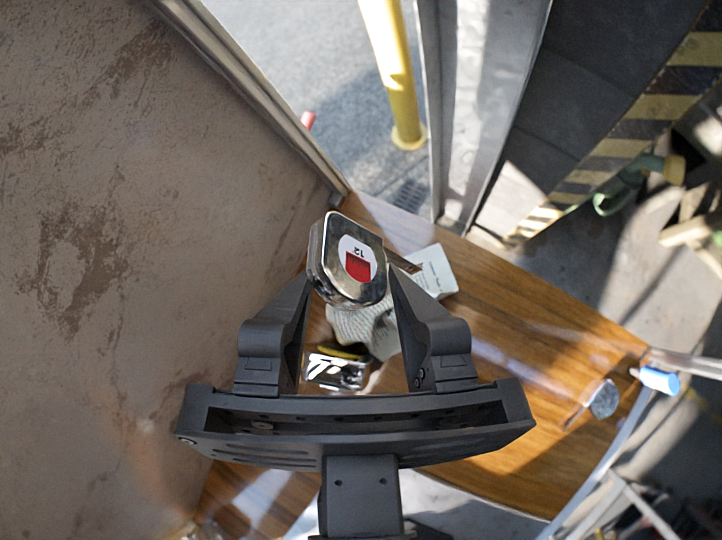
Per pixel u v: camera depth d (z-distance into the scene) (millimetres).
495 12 243
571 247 1075
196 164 197
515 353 351
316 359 324
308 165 339
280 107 224
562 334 336
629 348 301
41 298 109
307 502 394
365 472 88
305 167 335
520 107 375
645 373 243
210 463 443
